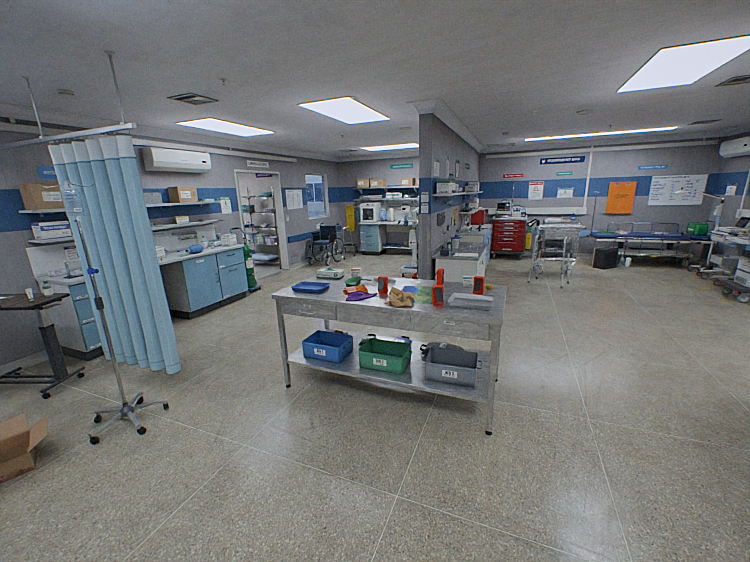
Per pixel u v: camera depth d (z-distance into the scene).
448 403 2.696
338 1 1.658
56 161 2.542
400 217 8.942
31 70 2.405
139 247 2.432
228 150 5.717
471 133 5.754
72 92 2.886
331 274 3.170
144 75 2.574
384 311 2.387
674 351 3.405
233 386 3.033
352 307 2.483
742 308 4.478
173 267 4.552
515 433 2.345
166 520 1.795
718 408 2.535
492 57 2.438
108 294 2.786
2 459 2.036
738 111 4.667
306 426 2.483
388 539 1.660
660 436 2.275
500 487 1.928
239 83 2.829
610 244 7.613
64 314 3.510
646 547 1.587
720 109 4.496
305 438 2.362
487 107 3.962
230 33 1.950
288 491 1.946
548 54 2.415
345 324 4.367
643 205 7.204
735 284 4.805
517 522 1.724
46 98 3.072
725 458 2.079
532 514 1.763
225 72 2.566
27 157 3.419
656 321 4.150
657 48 2.370
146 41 2.017
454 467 2.076
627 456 2.118
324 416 2.587
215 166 5.539
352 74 2.699
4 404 2.872
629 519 1.721
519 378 3.014
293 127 4.791
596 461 2.087
